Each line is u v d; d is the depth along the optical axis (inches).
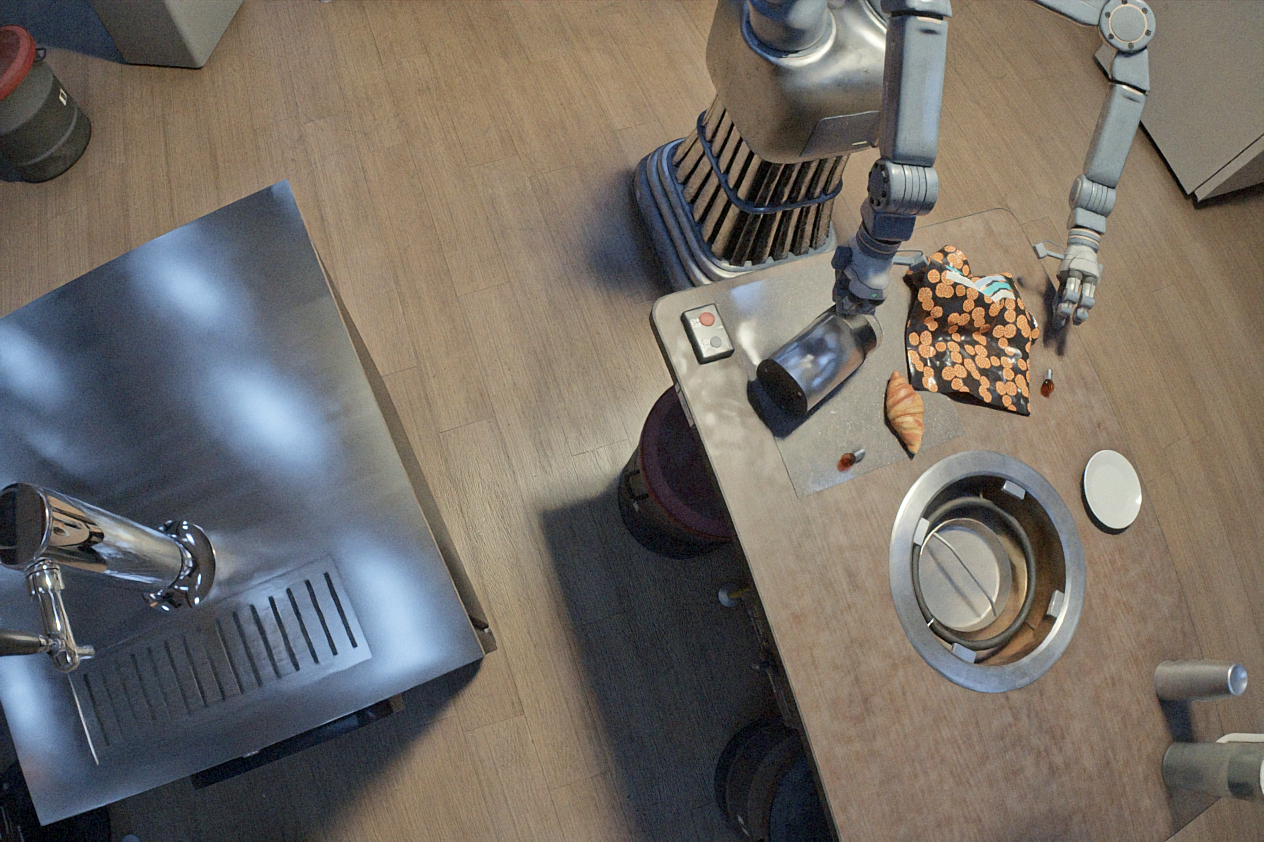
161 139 85.59
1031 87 86.27
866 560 40.76
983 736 37.31
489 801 63.02
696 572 68.65
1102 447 42.19
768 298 45.71
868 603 40.03
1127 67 35.11
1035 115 84.68
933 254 46.40
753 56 46.59
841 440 42.87
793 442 42.93
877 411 43.34
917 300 43.79
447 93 85.81
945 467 42.12
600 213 80.16
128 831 62.13
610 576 68.80
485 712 65.43
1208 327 74.90
